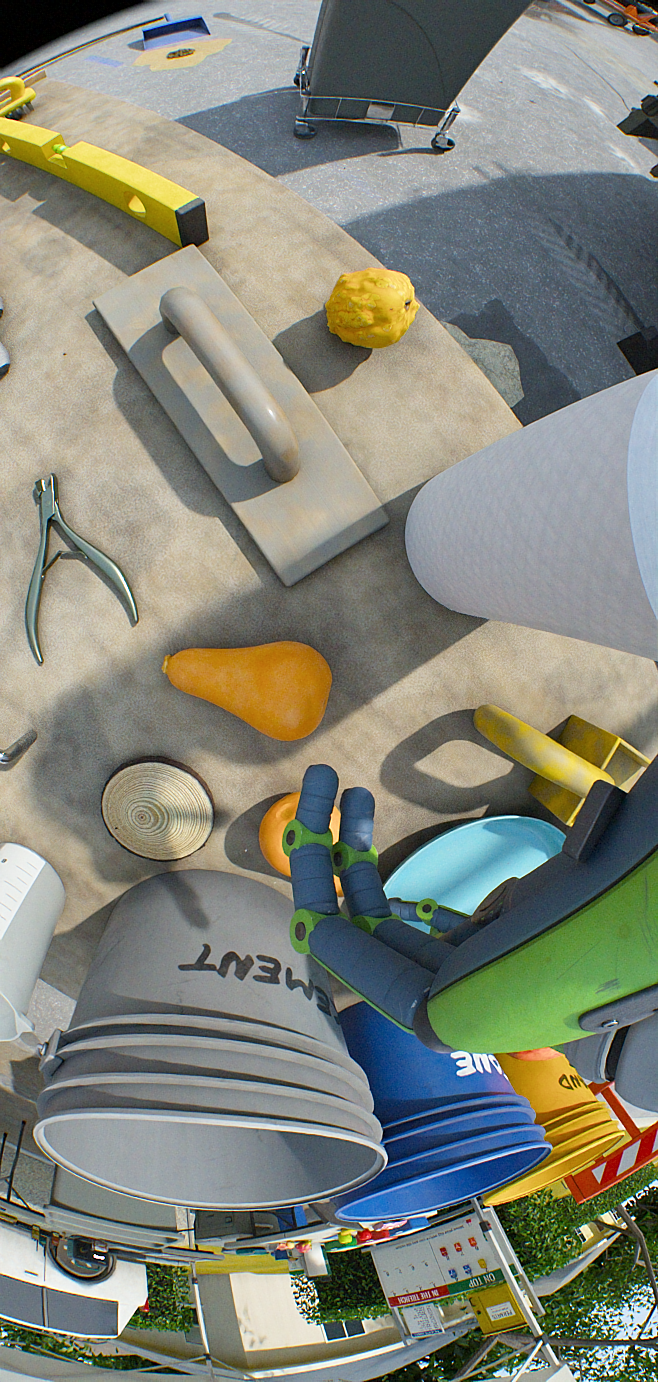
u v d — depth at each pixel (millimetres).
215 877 349
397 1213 328
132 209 129
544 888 76
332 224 194
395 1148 288
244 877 367
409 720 363
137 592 271
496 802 416
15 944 221
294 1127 164
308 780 164
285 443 216
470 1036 76
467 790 402
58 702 276
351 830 167
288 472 246
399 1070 370
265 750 338
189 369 213
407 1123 311
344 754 357
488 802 413
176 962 247
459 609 314
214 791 337
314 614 314
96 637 272
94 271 156
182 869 351
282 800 328
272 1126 158
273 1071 196
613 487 109
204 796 325
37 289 143
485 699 375
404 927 141
